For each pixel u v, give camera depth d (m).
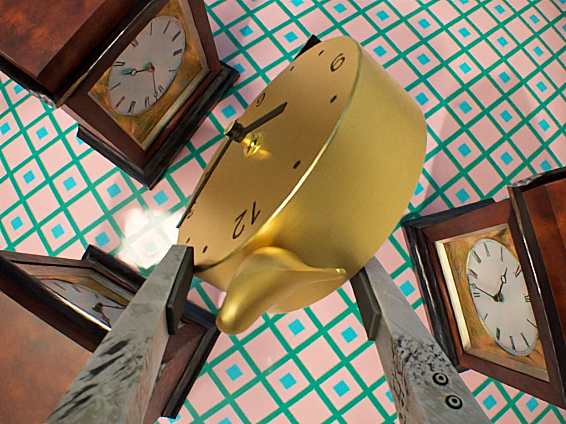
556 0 0.383
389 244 0.326
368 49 0.364
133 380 0.075
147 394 0.083
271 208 0.106
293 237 0.108
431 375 0.081
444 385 0.078
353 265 0.116
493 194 0.336
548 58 0.366
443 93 0.355
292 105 0.141
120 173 0.337
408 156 0.116
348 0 0.375
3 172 0.337
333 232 0.109
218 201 0.148
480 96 0.355
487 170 0.340
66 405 0.067
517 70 0.362
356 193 0.108
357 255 0.115
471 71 0.361
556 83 0.360
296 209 0.104
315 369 0.306
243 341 0.310
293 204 0.103
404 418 0.080
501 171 0.340
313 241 0.109
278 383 0.303
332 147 0.102
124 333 0.088
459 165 0.341
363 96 0.109
